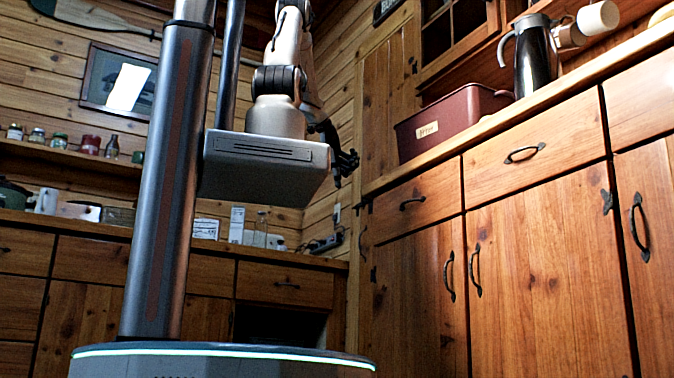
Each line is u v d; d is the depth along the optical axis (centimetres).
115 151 344.5
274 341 308.4
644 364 117.5
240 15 182.7
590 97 141.5
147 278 128.3
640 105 129.4
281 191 158.9
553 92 150.0
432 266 181.0
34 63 346.4
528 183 153.5
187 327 283.3
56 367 253.7
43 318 257.9
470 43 217.2
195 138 141.5
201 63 147.6
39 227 267.8
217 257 299.6
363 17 376.9
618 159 131.6
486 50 214.7
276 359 110.1
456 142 180.0
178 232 133.1
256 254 308.0
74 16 362.3
